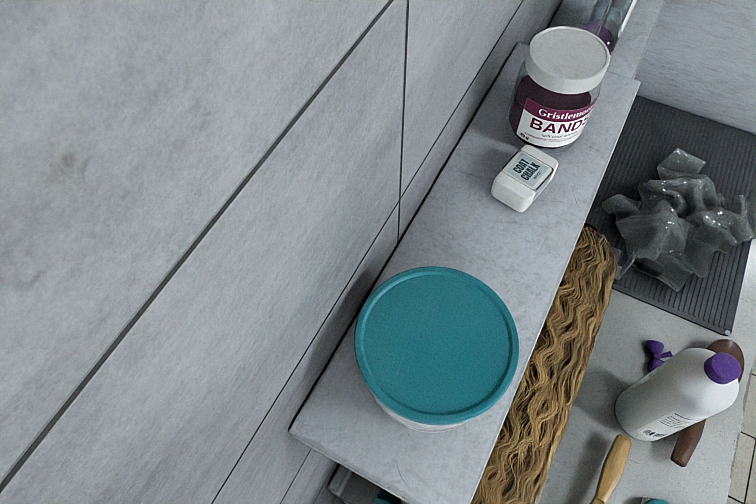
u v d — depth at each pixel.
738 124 1.125
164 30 0.146
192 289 0.214
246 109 0.196
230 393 0.294
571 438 0.822
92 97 0.134
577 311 0.665
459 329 0.394
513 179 0.514
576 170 0.551
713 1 0.963
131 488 0.236
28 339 0.147
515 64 0.629
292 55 0.209
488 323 0.396
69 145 0.133
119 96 0.141
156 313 0.198
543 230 0.516
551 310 0.661
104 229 0.156
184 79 0.161
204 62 0.165
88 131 0.137
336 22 0.230
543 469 0.606
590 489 0.786
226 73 0.177
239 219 0.225
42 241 0.138
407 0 0.291
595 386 0.861
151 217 0.173
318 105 0.247
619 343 0.896
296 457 0.504
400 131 0.377
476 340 0.390
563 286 0.674
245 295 0.260
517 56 0.636
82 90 0.130
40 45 0.116
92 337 0.171
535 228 0.517
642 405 0.751
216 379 0.270
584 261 0.702
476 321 0.397
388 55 0.299
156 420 0.231
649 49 1.091
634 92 0.604
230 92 0.183
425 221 0.523
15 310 0.139
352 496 0.787
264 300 0.283
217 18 0.162
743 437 1.627
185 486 0.290
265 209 0.242
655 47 1.081
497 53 0.576
